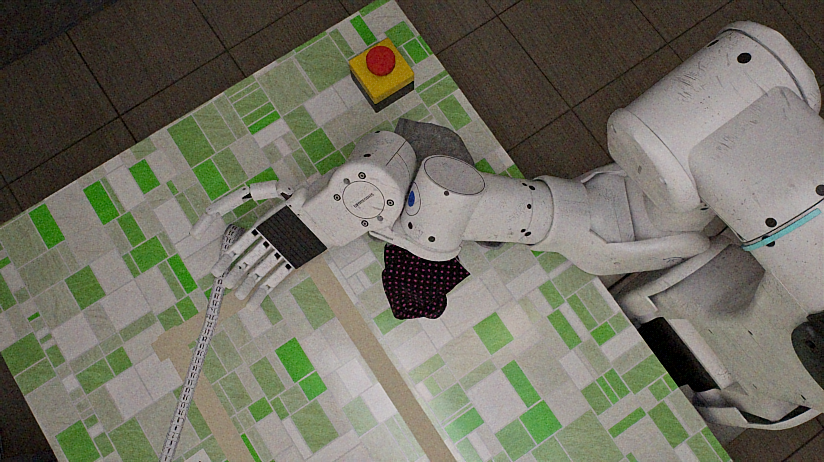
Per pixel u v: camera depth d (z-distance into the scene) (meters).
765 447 1.567
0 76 1.757
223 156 0.943
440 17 1.798
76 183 0.934
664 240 0.753
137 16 1.796
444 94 0.965
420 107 0.960
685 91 0.523
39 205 0.927
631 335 0.893
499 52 1.778
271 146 0.947
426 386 0.878
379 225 0.704
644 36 1.789
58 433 0.863
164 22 1.792
